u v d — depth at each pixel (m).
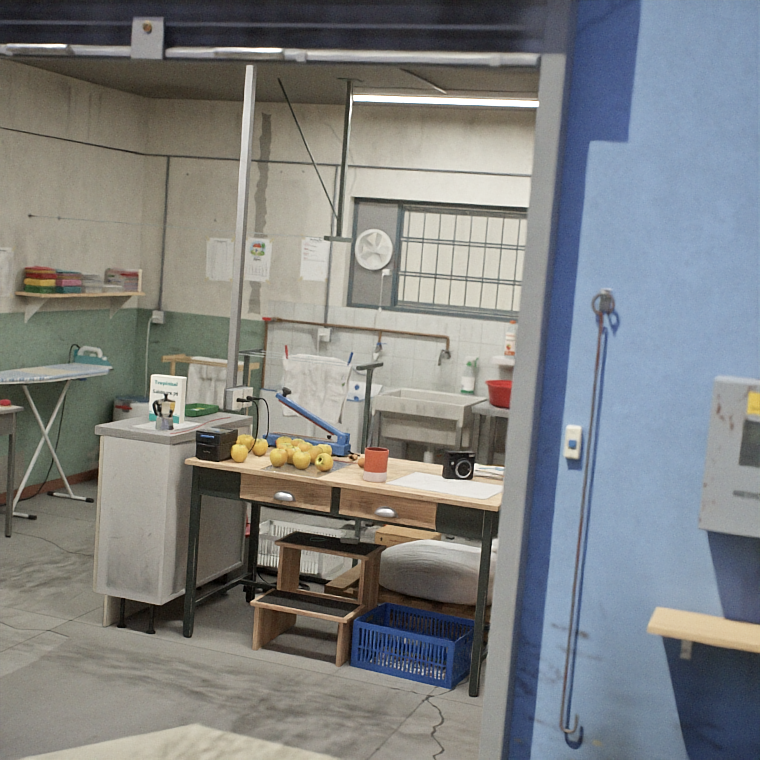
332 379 6.503
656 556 2.764
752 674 2.710
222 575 6.097
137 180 8.527
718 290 2.668
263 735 4.307
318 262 8.184
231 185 8.366
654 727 2.797
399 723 4.511
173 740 4.206
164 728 4.301
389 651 5.006
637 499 2.768
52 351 7.803
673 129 2.674
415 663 5.134
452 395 7.846
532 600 2.875
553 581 2.853
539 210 2.707
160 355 8.673
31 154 7.372
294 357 6.438
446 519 4.817
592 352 2.777
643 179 2.705
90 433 8.326
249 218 8.339
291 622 5.539
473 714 4.656
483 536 4.764
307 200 8.176
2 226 7.190
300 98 7.850
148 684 4.704
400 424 7.662
